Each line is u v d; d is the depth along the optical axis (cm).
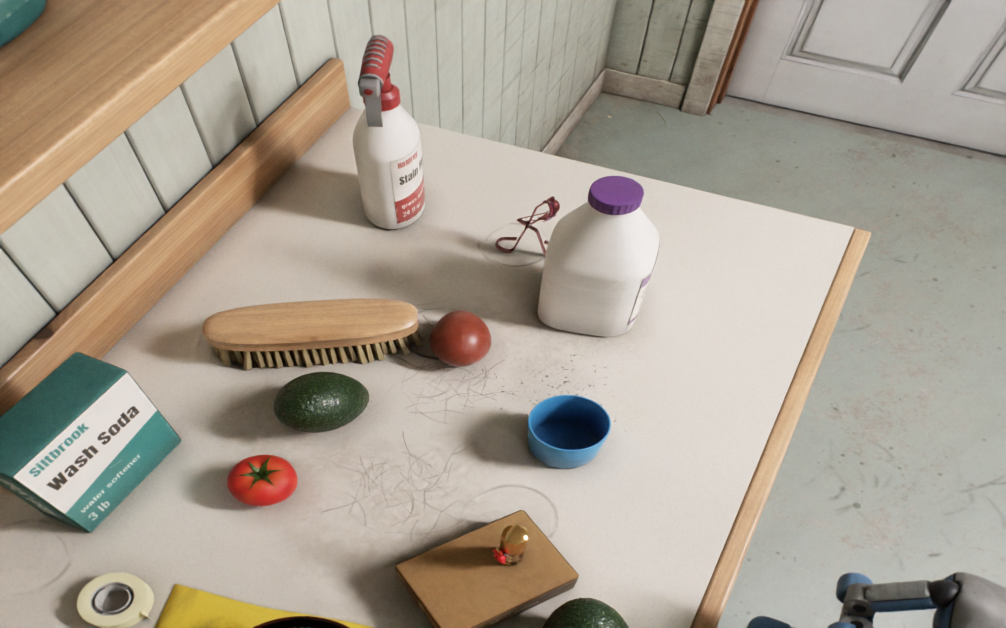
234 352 92.8
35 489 72.1
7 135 42.0
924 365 200.8
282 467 83.1
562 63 210.1
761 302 100.8
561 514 84.9
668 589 80.7
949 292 213.7
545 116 217.6
